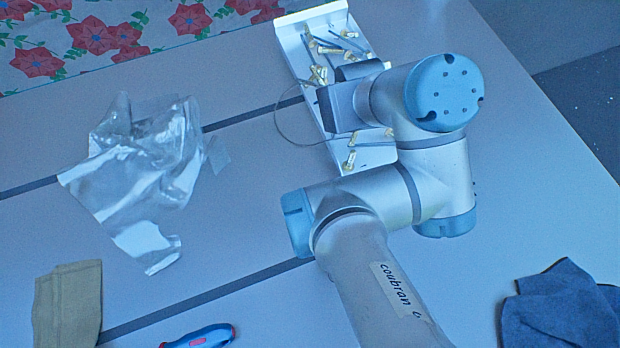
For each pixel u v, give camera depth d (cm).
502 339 47.7
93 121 64.2
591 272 52.0
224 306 50.5
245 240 54.6
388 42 71.5
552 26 136.8
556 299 47.4
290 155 60.8
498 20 118.8
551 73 176.3
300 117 64.0
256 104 65.4
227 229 55.4
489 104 64.9
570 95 170.5
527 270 52.2
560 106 167.8
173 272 52.6
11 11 53.7
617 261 52.6
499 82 67.0
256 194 57.8
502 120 63.4
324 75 63.5
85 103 65.9
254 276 52.3
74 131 63.3
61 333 47.7
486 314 49.7
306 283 51.8
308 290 51.4
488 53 70.1
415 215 29.1
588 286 47.8
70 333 47.8
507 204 56.6
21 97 66.7
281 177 59.0
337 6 70.9
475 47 70.8
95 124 63.9
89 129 63.4
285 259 53.3
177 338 48.8
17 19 55.1
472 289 51.2
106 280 52.2
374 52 67.3
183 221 56.0
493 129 62.6
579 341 46.3
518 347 47.7
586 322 47.7
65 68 66.2
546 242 53.9
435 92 25.3
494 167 59.4
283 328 49.2
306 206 27.9
